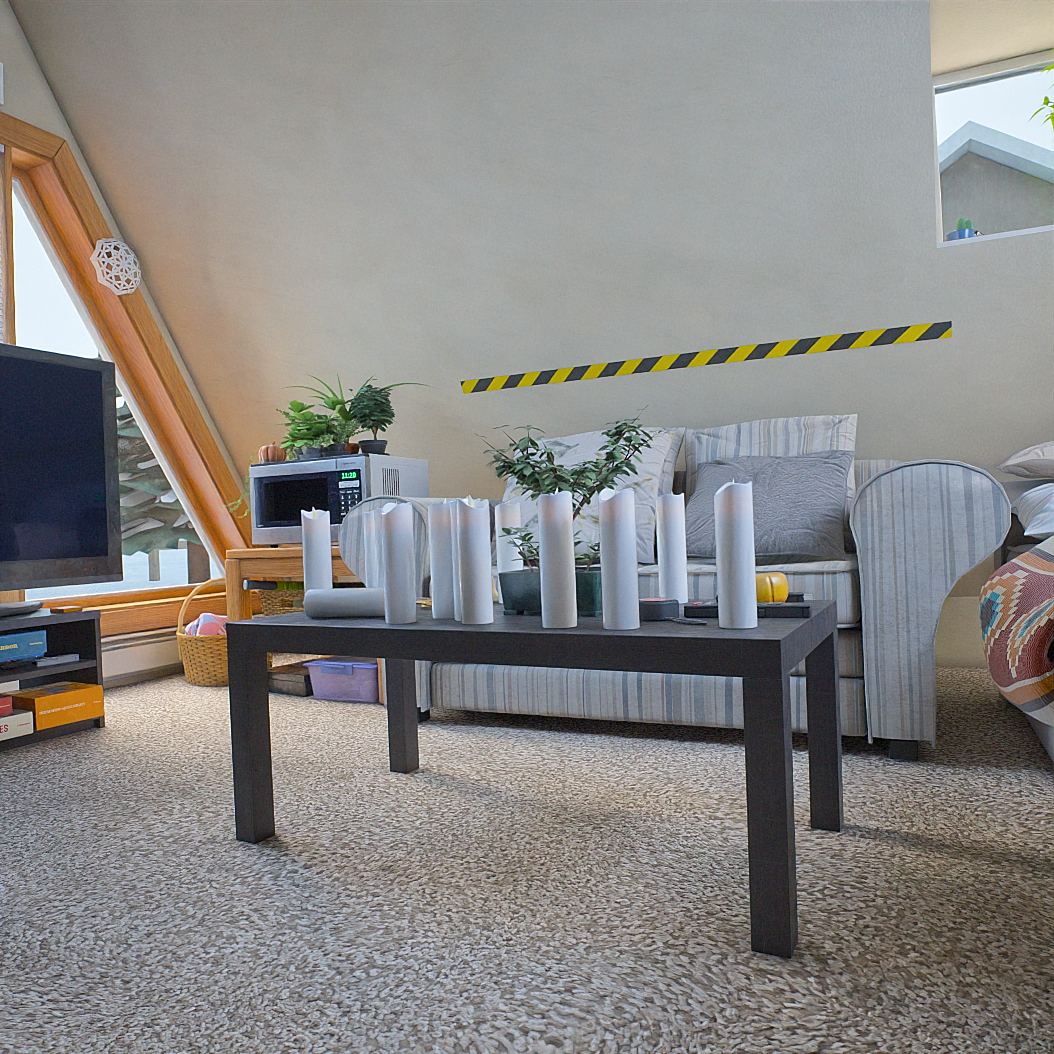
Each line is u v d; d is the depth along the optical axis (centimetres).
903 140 211.1
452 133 251.4
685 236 244.6
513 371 291.7
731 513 109.4
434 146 255.6
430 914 114.4
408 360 304.7
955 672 270.9
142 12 263.6
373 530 167.7
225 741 218.4
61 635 246.1
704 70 218.1
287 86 261.0
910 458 258.6
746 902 114.0
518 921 111.4
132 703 275.3
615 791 164.9
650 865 128.1
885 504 176.3
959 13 218.6
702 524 222.1
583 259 259.6
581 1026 86.9
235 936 109.8
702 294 252.6
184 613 313.8
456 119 248.5
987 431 245.4
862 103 209.7
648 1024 86.7
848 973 94.6
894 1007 87.4
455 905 116.9
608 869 127.3
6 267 277.0
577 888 121.0
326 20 245.0
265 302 312.6
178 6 258.3
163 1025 89.5
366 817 155.3
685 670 104.3
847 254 231.6
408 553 133.3
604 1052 82.3
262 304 313.6
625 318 265.8
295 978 98.6
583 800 160.3
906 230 222.8
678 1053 81.6
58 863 137.0
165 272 321.3
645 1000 91.2
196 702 273.3
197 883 127.4
